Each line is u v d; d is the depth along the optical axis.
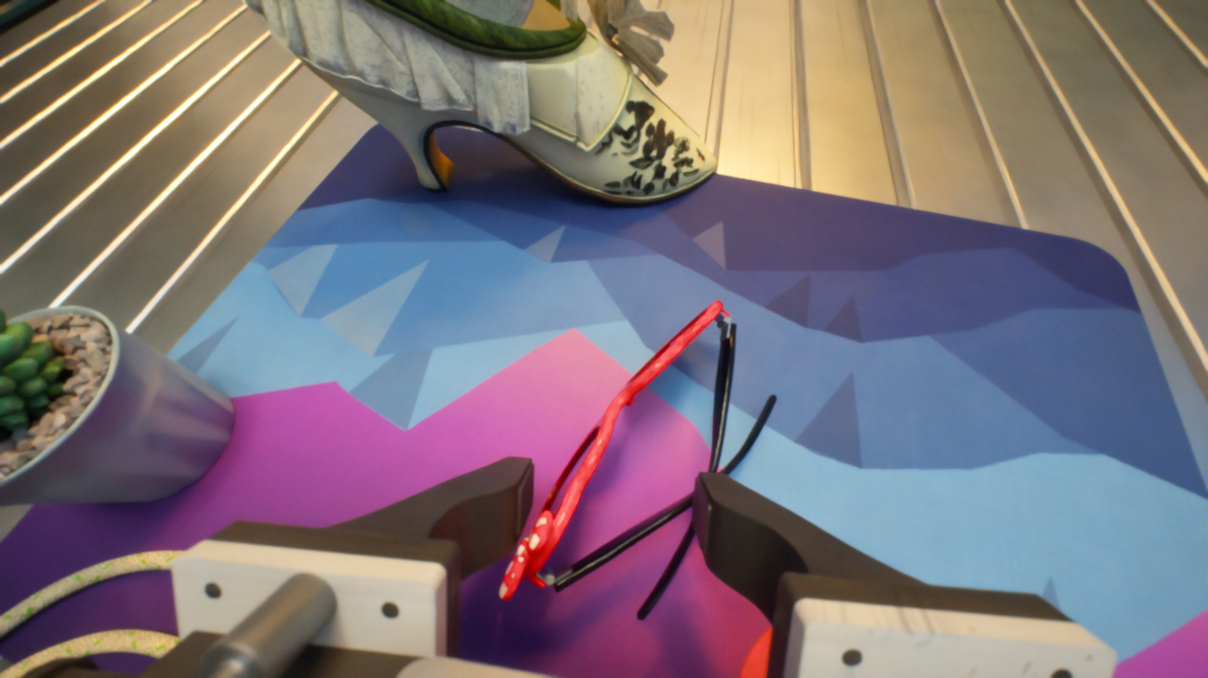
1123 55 0.300
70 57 0.364
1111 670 0.055
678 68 0.312
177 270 0.233
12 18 0.618
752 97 0.291
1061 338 0.190
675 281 0.214
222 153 0.284
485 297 0.214
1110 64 0.295
